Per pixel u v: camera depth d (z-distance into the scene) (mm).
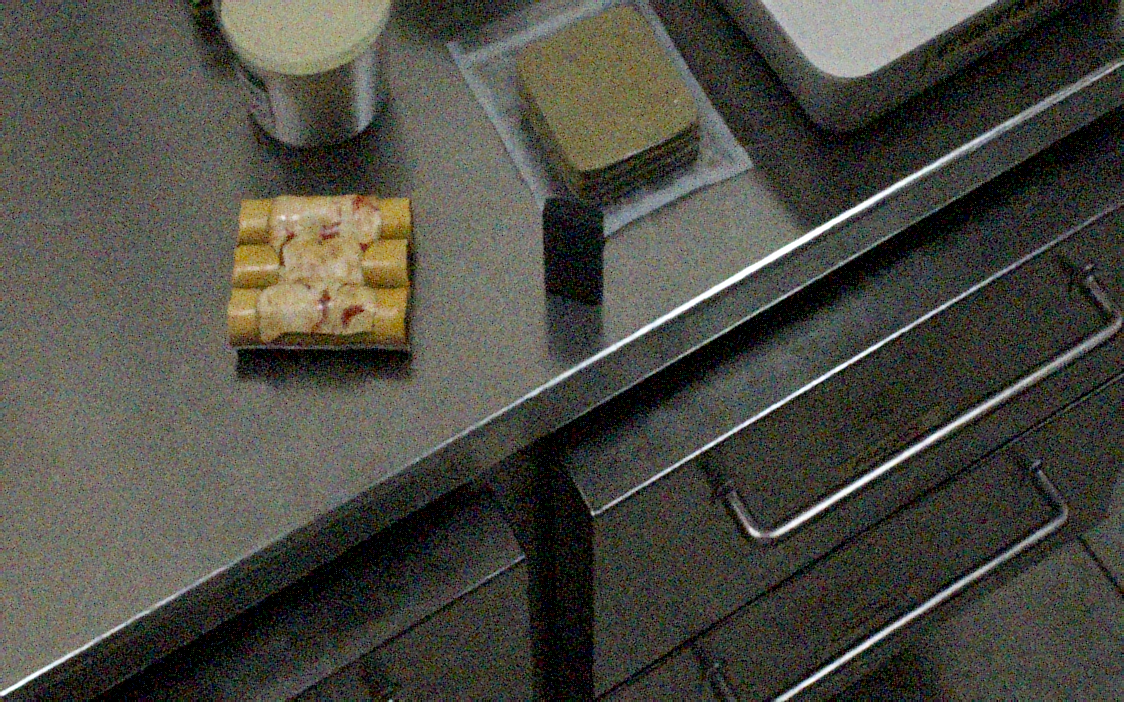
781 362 1225
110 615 1068
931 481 1385
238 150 1256
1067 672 1841
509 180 1237
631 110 1226
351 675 1121
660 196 1227
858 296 1253
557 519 1236
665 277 1190
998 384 1350
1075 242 1286
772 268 1198
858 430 1280
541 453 1220
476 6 1325
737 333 1261
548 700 1417
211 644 1149
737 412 1205
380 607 1134
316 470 1117
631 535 1201
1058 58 1284
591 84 1239
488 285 1190
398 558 1152
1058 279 1305
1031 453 1447
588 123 1221
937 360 1281
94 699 1119
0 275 1202
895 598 1471
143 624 1068
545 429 1167
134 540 1094
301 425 1135
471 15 1320
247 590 1099
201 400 1147
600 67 1247
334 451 1124
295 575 1116
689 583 1280
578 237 1144
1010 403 1267
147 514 1103
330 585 1143
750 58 1292
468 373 1153
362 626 1127
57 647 1058
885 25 1301
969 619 1874
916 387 1288
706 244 1204
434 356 1161
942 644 1860
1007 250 1271
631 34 1263
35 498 1111
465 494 1201
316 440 1129
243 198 1233
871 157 1240
